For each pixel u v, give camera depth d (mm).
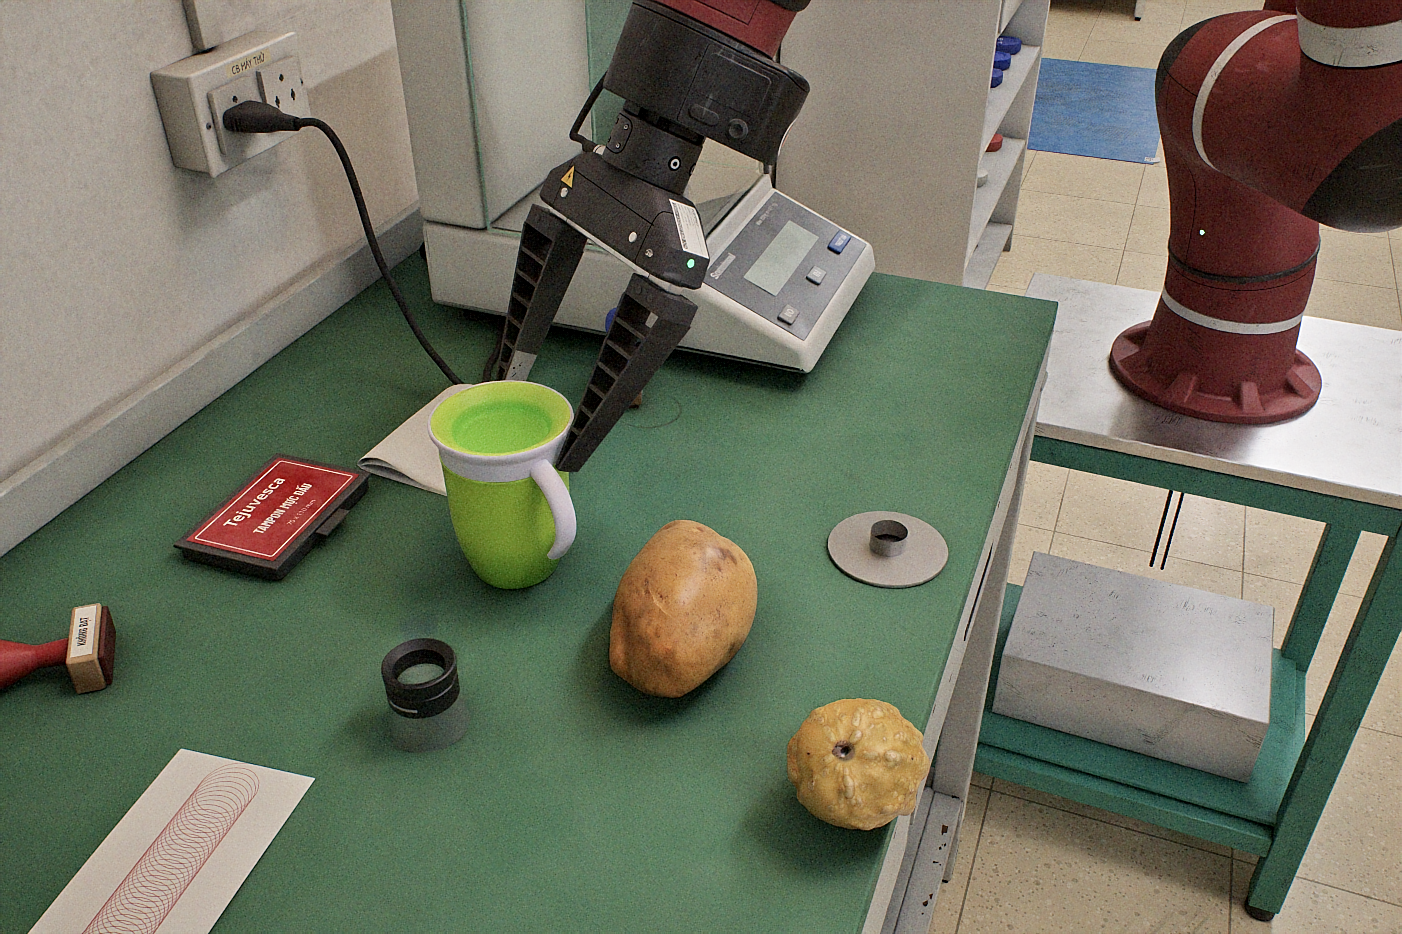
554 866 607
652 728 682
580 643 737
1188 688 1448
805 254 1046
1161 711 1450
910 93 2142
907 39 2095
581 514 842
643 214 676
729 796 643
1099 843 1574
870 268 1099
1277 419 1235
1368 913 1493
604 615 758
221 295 990
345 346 1033
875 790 585
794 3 659
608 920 582
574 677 714
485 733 678
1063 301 1451
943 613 760
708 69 655
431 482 866
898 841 692
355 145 1113
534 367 1005
